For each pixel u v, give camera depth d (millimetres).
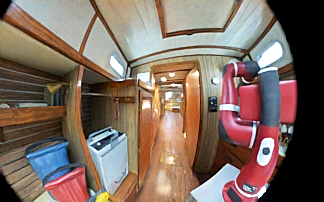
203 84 839
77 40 290
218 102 740
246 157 226
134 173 545
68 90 366
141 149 633
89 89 878
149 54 969
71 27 229
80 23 265
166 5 302
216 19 290
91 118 843
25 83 223
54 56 230
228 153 444
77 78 332
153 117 1557
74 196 134
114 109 680
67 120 394
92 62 424
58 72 410
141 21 485
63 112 380
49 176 117
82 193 166
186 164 949
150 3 338
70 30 231
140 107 622
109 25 476
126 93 632
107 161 348
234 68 273
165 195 506
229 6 159
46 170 160
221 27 331
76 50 292
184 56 955
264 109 92
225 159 455
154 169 940
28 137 201
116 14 398
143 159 699
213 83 774
